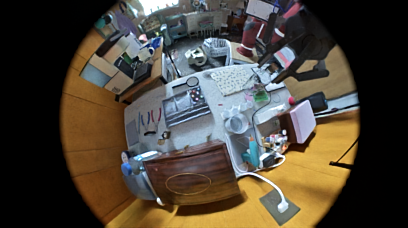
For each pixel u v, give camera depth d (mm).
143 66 294
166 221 107
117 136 272
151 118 339
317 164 94
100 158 126
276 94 373
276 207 82
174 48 1430
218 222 106
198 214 147
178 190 150
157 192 148
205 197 147
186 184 155
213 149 175
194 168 164
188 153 174
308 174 98
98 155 121
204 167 165
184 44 1453
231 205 162
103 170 116
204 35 1551
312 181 69
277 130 322
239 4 631
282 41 50
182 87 375
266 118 306
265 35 62
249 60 600
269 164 249
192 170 163
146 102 364
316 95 220
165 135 294
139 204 161
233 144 324
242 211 123
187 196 147
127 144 319
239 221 92
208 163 167
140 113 353
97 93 154
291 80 947
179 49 1409
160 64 344
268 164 249
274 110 301
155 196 185
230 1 615
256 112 351
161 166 163
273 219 57
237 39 1517
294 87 941
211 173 162
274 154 280
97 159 109
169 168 163
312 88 575
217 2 658
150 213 127
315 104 238
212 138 332
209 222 110
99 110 171
